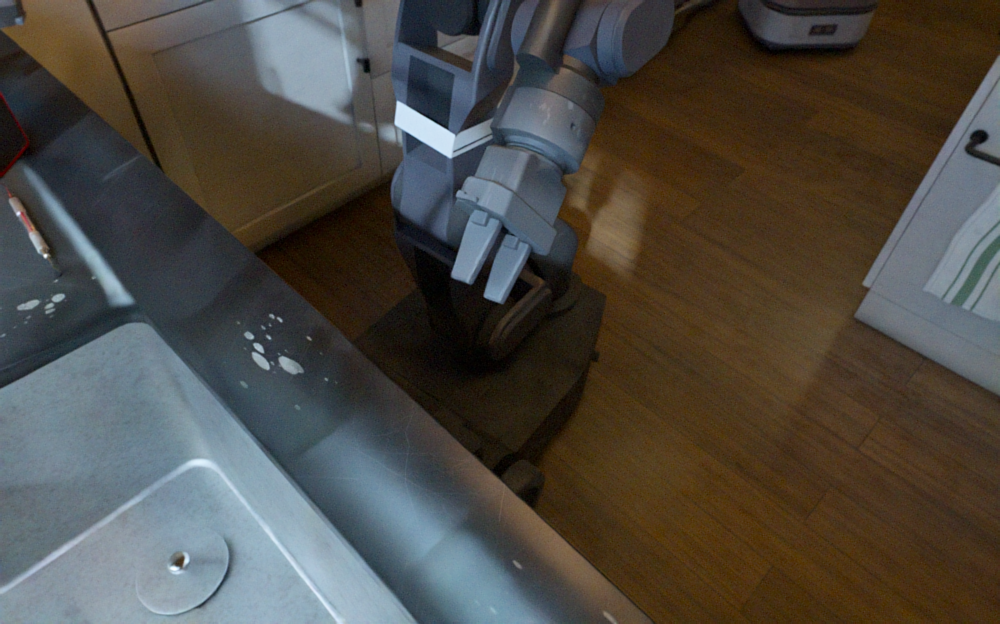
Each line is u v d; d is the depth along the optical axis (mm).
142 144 1512
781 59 2833
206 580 698
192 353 579
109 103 1422
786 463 1571
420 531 478
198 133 1598
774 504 1502
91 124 799
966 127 1475
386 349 1548
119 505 751
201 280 637
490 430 1410
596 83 649
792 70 2774
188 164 1612
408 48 1004
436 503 492
